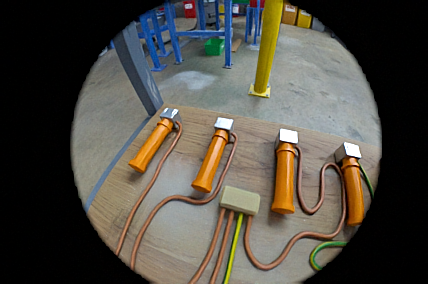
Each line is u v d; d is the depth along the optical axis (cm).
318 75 100.2
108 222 19.5
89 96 91.4
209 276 16.0
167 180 24.2
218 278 15.8
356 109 76.1
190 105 77.7
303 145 28.3
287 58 118.6
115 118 73.3
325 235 17.8
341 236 17.8
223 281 15.2
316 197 21.9
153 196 22.5
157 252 17.6
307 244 17.8
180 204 21.8
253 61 112.7
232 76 96.8
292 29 201.7
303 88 87.8
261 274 16.0
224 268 16.6
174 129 31.5
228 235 18.6
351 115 72.5
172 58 121.4
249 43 143.5
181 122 32.9
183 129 31.5
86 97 91.2
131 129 67.6
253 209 19.2
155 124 32.7
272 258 17.1
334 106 77.0
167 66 110.8
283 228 19.4
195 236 19.0
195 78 96.1
